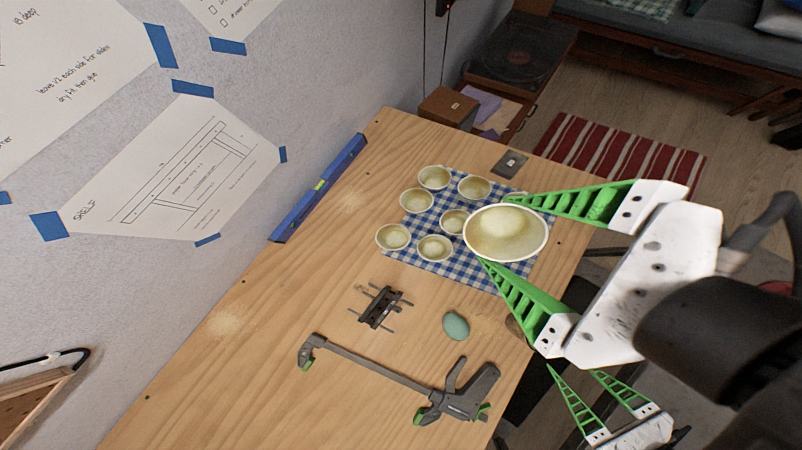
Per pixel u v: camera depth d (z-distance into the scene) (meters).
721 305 0.092
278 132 0.470
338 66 0.505
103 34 0.227
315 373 0.565
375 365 0.554
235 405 0.550
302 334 0.587
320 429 0.537
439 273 0.621
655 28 1.389
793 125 1.691
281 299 0.609
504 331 0.585
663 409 0.535
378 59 0.606
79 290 0.333
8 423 0.331
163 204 0.362
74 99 0.235
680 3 1.382
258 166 0.473
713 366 0.086
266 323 0.595
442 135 0.726
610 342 0.131
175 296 0.484
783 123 1.696
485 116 1.048
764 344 0.079
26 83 0.208
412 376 0.562
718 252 0.107
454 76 1.205
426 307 0.601
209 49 0.303
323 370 0.567
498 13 1.231
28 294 0.289
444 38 0.860
